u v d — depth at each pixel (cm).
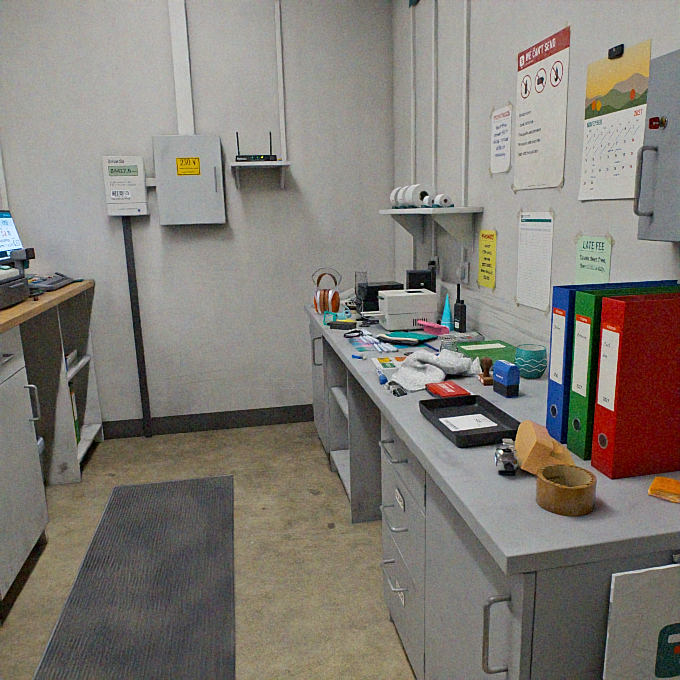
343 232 335.2
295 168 323.0
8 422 195.2
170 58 300.1
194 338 332.4
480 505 95.9
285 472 286.3
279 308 337.6
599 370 104.5
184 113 303.2
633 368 99.3
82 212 307.9
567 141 161.1
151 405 335.9
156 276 321.6
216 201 309.6
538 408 141.0
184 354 333.3
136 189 303.4
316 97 317.1
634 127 133.7
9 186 298.9
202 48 301.9
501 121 198.7
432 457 115.1
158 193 303.6
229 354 338.0
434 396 152.5
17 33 285.3
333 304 275.1
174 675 160.0
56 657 167.5
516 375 148.2
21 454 204.5
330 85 317.1
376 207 335.6
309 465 293.5
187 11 297.0
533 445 104.0
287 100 314.8
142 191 304.2
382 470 167.9
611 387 101.4
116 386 330.1
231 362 339.2
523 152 185.3
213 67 304.7
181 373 335.2
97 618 183.8
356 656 166.0
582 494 90.7
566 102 159.9
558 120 164.4
